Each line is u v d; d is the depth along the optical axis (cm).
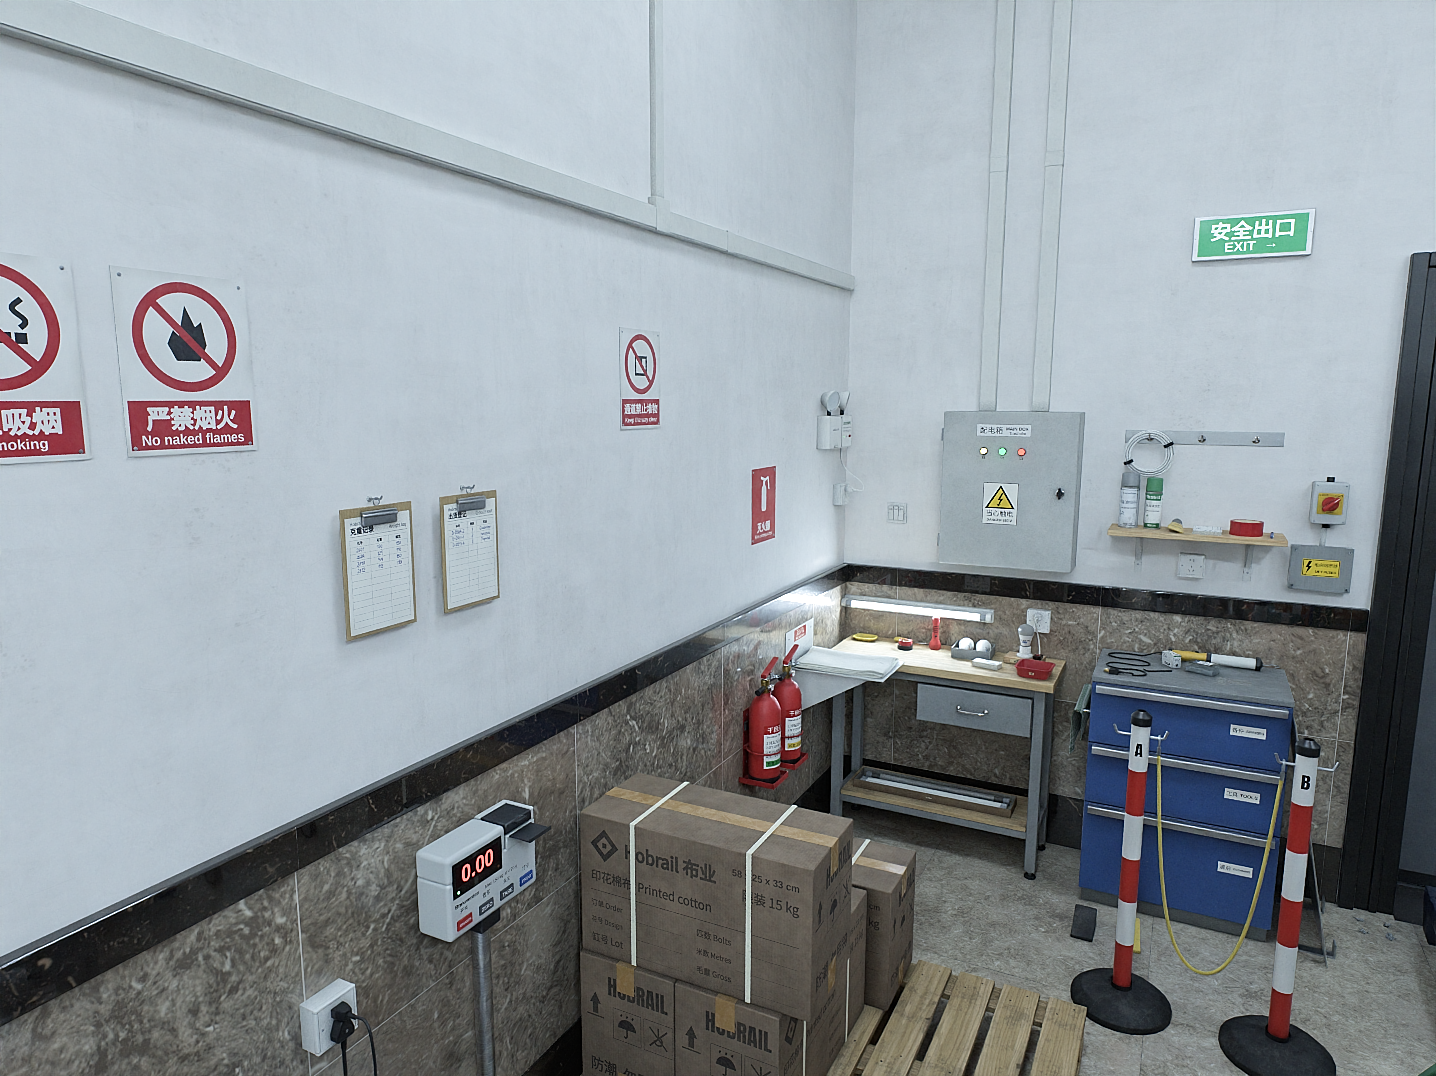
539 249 204.3
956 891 338.7
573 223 214.5
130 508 129.5
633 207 231.3
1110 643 354.3
